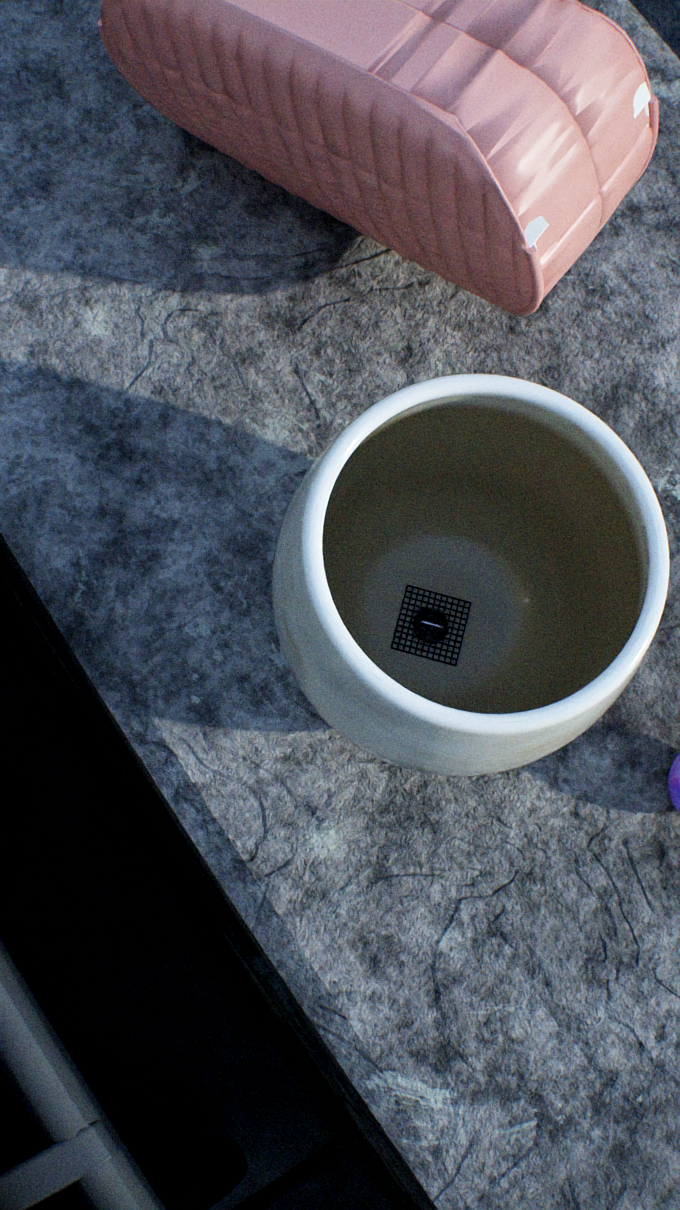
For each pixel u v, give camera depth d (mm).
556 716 469
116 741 1089
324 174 563
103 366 621
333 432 624
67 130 646
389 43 499
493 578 601
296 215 646
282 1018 1400
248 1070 1465
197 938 1493
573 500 559
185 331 628
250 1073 1465
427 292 643
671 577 623
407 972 575
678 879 594
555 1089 569
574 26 498
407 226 561
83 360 621
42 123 646
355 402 628
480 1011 573
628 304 652
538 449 548
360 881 582
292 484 617
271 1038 1478
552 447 539
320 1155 1456
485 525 598
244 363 628
